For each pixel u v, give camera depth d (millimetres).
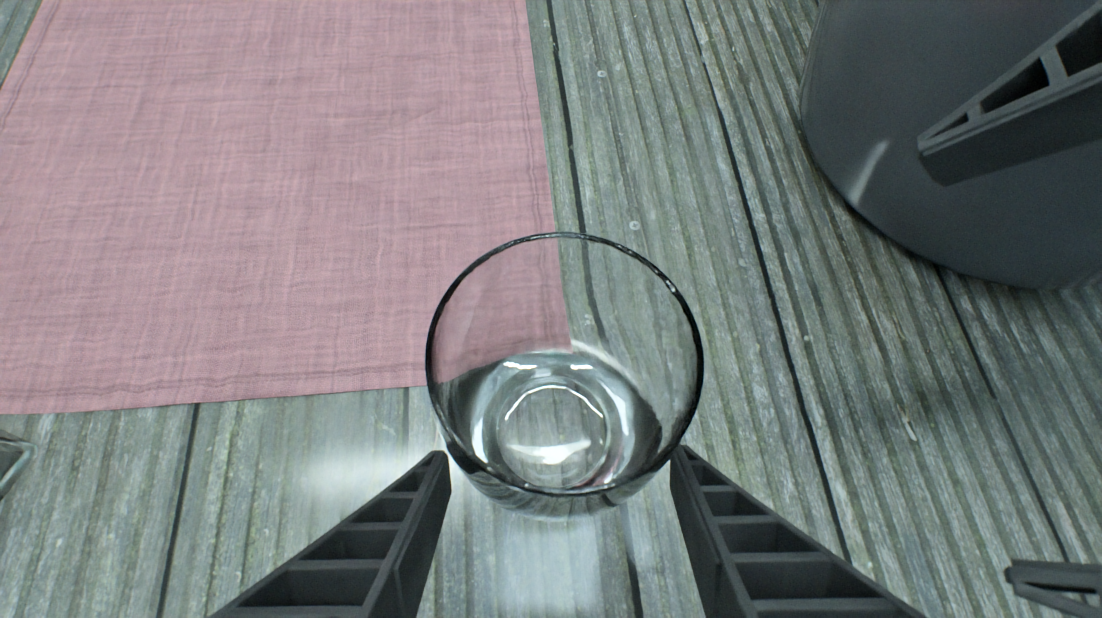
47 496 217
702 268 275
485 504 222
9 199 274
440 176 291
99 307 251
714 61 339
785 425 242
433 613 205
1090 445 244
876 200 264
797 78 336
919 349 260
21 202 273
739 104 324
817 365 255
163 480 221
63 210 272
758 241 283
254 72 316
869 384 252
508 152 300
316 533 215
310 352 246
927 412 247
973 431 244
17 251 261
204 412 234
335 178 288
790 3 366
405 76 321
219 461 225
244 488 221
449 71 324
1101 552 225
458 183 290
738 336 259
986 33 176
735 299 268
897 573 218
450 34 338
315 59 323
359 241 272
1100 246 212
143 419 231
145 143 292
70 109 300
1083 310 274
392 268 266
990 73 182
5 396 231
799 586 113
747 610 98
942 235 249
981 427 245
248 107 305
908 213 253
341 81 317
